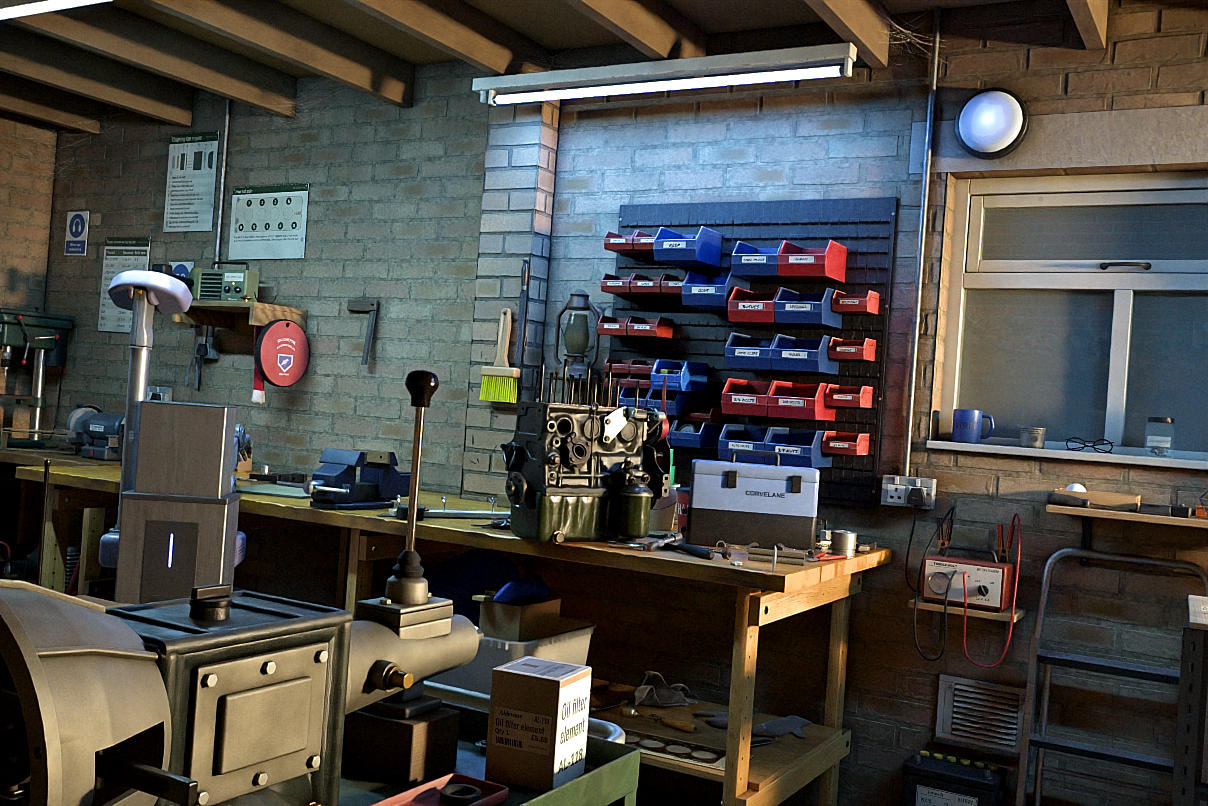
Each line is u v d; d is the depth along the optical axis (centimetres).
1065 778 311.9
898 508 337.1
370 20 384.8
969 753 324.4
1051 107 320.7
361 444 438.8
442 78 427.0
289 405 457.8
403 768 131.9
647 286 366.1
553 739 132.3
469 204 418.3
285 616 114.5
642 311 380.5
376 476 350.8
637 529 292.4
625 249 372.9
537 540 289.6
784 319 336.5
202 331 484.2
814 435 348.5
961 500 328.3
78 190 527.9
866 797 338.4
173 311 323.9
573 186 396.7
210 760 103.0
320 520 330.2
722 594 363.5
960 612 310.6
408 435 427.7
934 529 331.8
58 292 532.3
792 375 353.9
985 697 321.7
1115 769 306.0
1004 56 327.7
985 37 330.6
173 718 99.6
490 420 396.7
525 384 392.0
